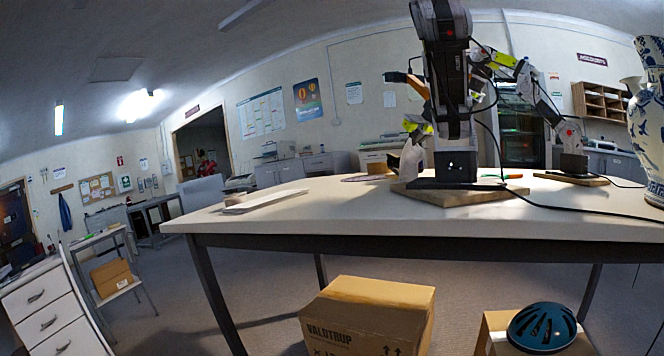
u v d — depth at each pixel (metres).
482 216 0.273
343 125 2.966
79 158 2.940
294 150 3.181
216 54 2.385
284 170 2.931
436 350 0.954
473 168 0.378
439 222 0.287
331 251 0.438
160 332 1.224
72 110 1.760
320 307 0.896
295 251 0.472
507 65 0.536
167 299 1.640
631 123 0.209
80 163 2.986
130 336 1.160
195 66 2.510
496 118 1.797
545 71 1.697
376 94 2.653
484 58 0.590
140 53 1.587
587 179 0.433
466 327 1.048
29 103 0.857
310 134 3.188
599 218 0.206
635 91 0.171
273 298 1.559
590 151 1.428
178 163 4.706
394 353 0.710
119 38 1.133
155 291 1.791
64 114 1.689
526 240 0.295
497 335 0.667
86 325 0.718
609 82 1.281
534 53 1.664
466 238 0.334
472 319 1.091
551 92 1.769
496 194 0.342
